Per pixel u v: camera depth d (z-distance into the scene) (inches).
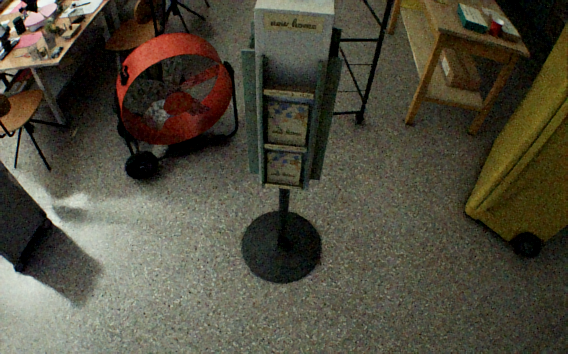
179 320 66.75
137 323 65.60
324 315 68.68
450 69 87.90
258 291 70.97
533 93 66.81
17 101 75.88
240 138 91.59
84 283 69.04
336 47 36.97
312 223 79.59
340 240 77.60
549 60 62.56
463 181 87.17
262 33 29.81
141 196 81.53
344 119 96.41
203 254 74.70
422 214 81.60
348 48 114.30
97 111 96.22
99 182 83.12
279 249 74.65
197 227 78.00
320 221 79.91
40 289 66.90
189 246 75.51
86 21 73.02
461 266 74.55
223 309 68.59
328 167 87.73
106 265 71.79
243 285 71.51
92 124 93.44
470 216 81.01
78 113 95.86
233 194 82.80
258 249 75.02
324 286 71.98
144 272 71.68
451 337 65.74
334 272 73.66
